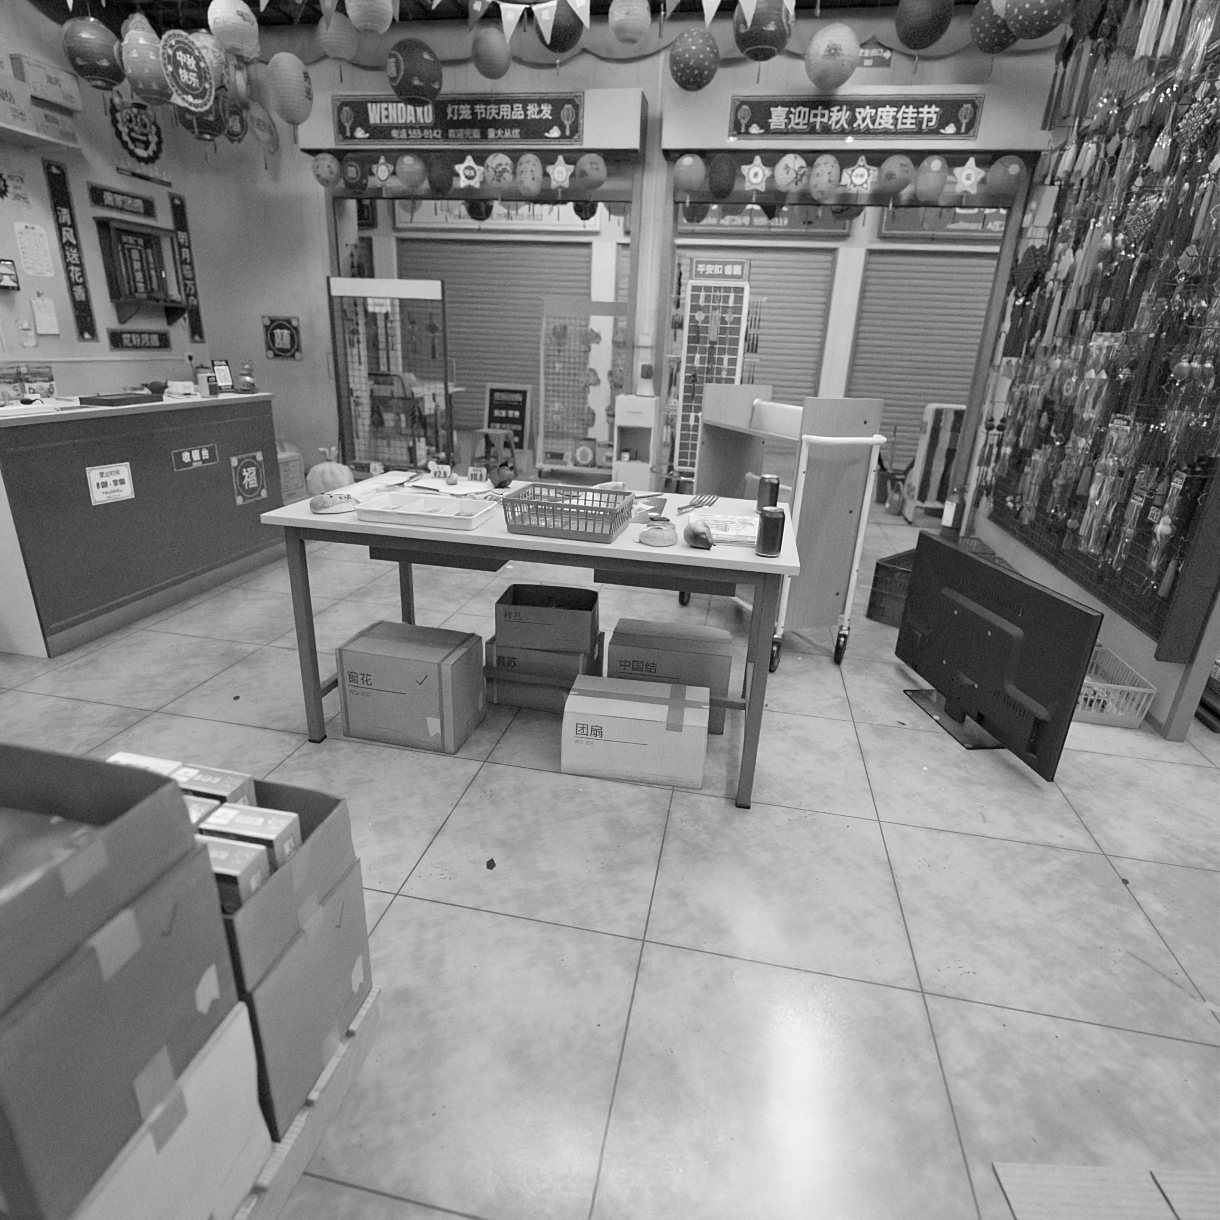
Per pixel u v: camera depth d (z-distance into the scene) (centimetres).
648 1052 135.5
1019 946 164.2
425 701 224.3
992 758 241.7
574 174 502.6
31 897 64.4
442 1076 129.3
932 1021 144.6
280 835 102.2
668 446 957.9
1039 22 330.0
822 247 851.2
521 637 249.9
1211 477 233.8
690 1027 140.9
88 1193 73.2
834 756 238.5
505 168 479.9
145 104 428.2
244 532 382.6
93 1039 71.4
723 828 200.1
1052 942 165.8
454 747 227.8
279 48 509.6
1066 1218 111.4
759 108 446.8
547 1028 139.3
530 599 270.0
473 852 186.1
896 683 294.0
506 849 187.8
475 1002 144.1
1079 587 336.4
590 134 469.6
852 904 174.5
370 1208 109.2
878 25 440.1
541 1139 119.9
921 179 438.9
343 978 120.3
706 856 188.7
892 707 273.7
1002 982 154.5
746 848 192.4
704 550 187.7
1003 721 236.6
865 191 474.2
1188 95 281.5
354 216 570.0
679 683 244.3
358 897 122.7
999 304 479.1
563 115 468.8
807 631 344.4
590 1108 125.1
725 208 552.6
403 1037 136.2
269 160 543.0
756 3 391.0
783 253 865.9
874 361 886.6
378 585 379.3
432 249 942.7
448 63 497.8
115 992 73.6
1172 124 276.7
